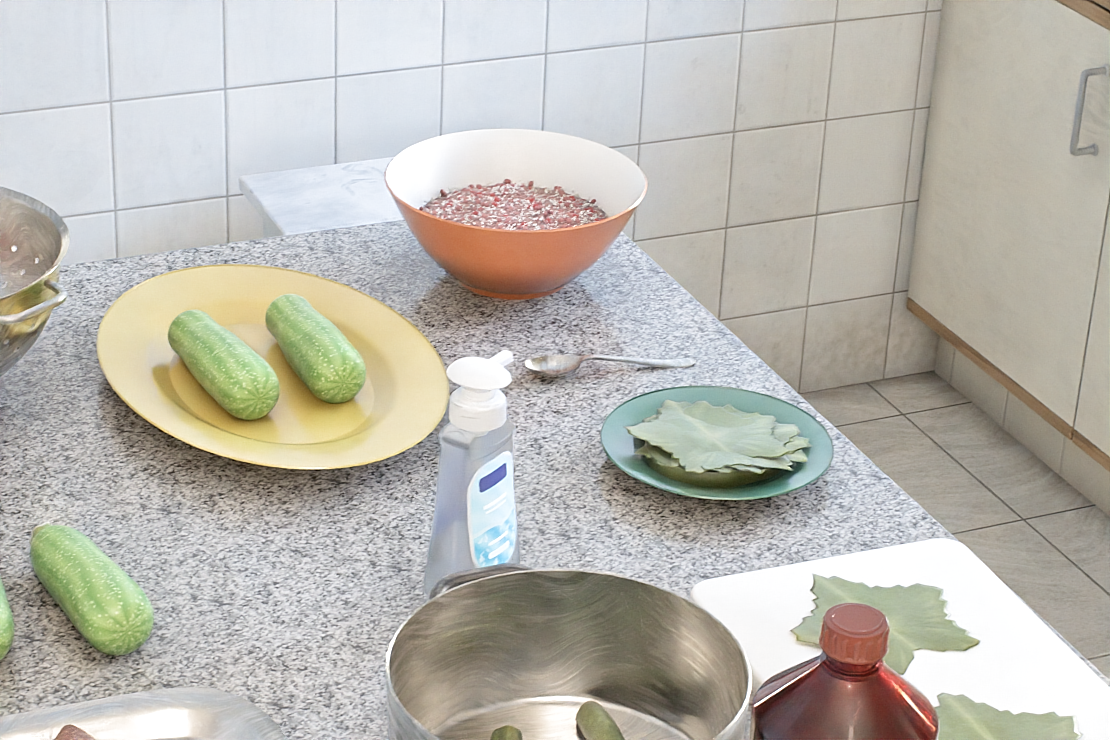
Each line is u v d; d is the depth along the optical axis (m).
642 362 1.875
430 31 3.273
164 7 3.107
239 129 3.223
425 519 1.667
